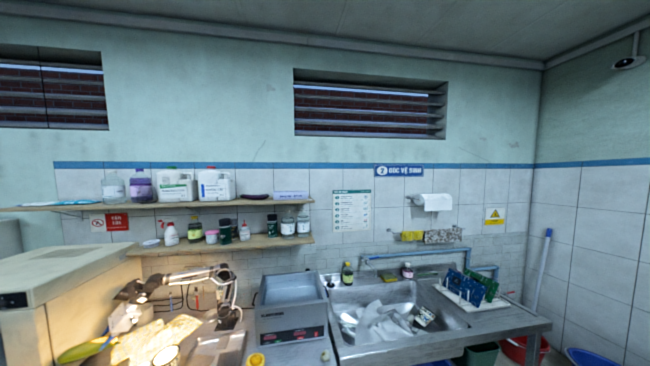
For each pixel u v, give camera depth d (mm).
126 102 1029
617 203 1138
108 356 769
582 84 1259
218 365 711
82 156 1017
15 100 1965
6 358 596
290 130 1183
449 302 1090
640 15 1038
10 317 588
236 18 1038
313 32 1142
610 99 1153
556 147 1388
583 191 1267
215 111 1104
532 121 1476
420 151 1342
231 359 742
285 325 803
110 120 1024
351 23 1077
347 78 1284
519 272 1583
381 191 1319
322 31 1135
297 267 1264
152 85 1042
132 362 741
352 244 1314
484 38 1203
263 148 1166
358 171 1279
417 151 1338
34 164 986
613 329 1163
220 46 1079
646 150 1042
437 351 891
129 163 1056
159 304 1084
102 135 1024
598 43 1179
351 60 1207
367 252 1338
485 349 1171
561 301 1383
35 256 836
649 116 1031
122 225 1073
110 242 1075
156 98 1050
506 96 1418
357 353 774
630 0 948
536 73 1444
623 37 1099
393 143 1303
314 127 2491
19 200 989
